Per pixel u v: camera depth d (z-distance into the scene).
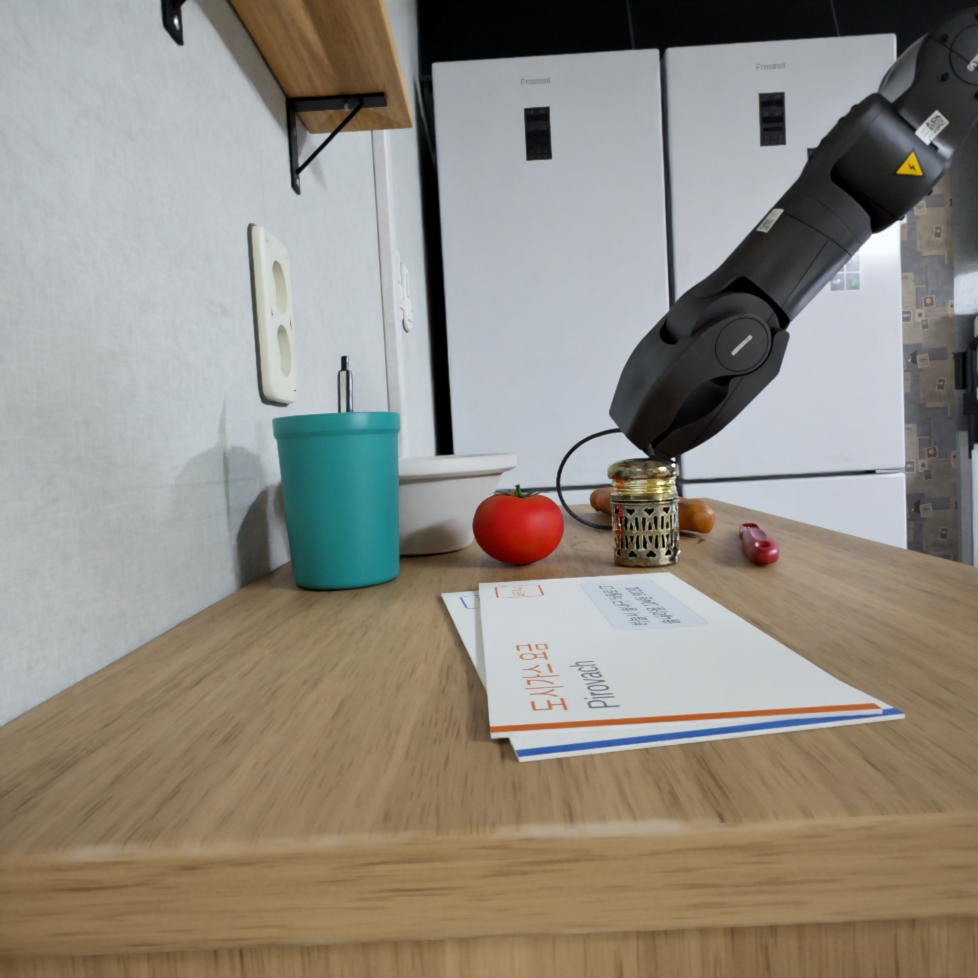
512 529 0.473
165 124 0.407
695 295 0.561
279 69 0.615
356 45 0.585
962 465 2.740
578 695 0.231
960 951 0.170
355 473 0.434
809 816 0.159
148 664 0.305
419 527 0.547
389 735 0.215
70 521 0.296
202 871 0.161
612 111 2.033
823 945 0.170
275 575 0.512
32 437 0.275
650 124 2.034
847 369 2.066
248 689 0.265
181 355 0.412
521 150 2.043
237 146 0.526
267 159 0.599
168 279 0.400
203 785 0.189
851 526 2.092
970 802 0.160
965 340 2.727
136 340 0.360
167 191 0.405
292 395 0.597
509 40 2.282
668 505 0.463
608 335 2.069
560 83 2.031
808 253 0.519
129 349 0.353
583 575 0.449
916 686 0.232
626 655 0.270
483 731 0.214
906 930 0.169
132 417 0.352
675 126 2.033
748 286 0.555
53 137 0.299
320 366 0.746
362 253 1.041
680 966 0.171
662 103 2.097
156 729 0.230
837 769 0.179
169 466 0.389
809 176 0.524
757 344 0.531
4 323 0.262
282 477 0.450
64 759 0.211
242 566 0.490
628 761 0.190
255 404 0.535
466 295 2.068
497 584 0.418
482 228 2.057
